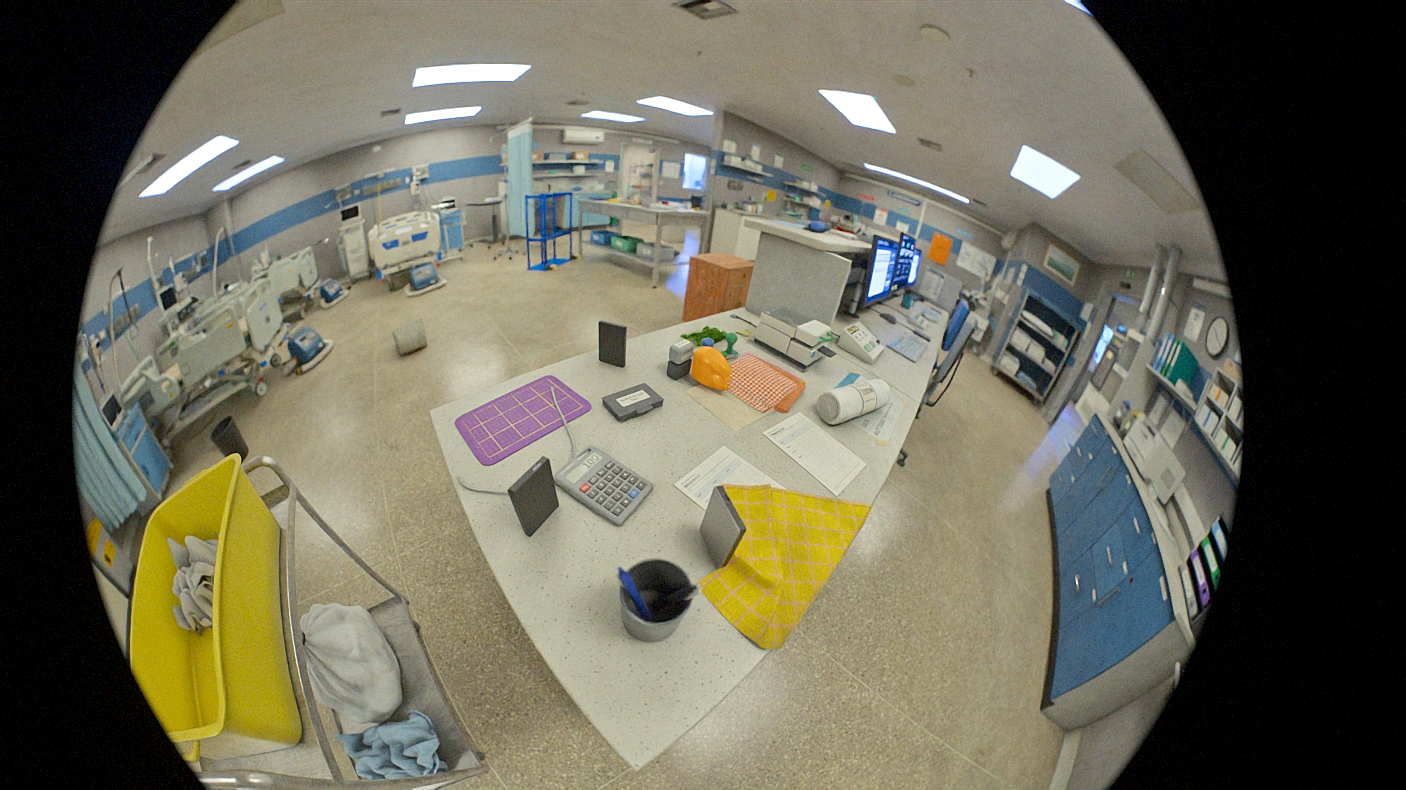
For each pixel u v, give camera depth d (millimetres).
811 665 880
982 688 619
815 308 1046
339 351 2204
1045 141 669
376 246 2864
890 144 3032
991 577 1048
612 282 3687
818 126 3521
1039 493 1501
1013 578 1007
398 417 1648
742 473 605
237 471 238
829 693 787
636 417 706
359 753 298
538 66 2146
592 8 1116
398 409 1702
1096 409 990
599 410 713
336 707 325
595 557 454
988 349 3564
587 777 568
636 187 8293
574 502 526
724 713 764
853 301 1416
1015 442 2026
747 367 849
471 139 4298
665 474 591
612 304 3134
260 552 245
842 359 1039
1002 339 3173
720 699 306
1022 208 2238
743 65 2005
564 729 686
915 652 850
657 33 1537
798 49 1413
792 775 567
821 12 826
